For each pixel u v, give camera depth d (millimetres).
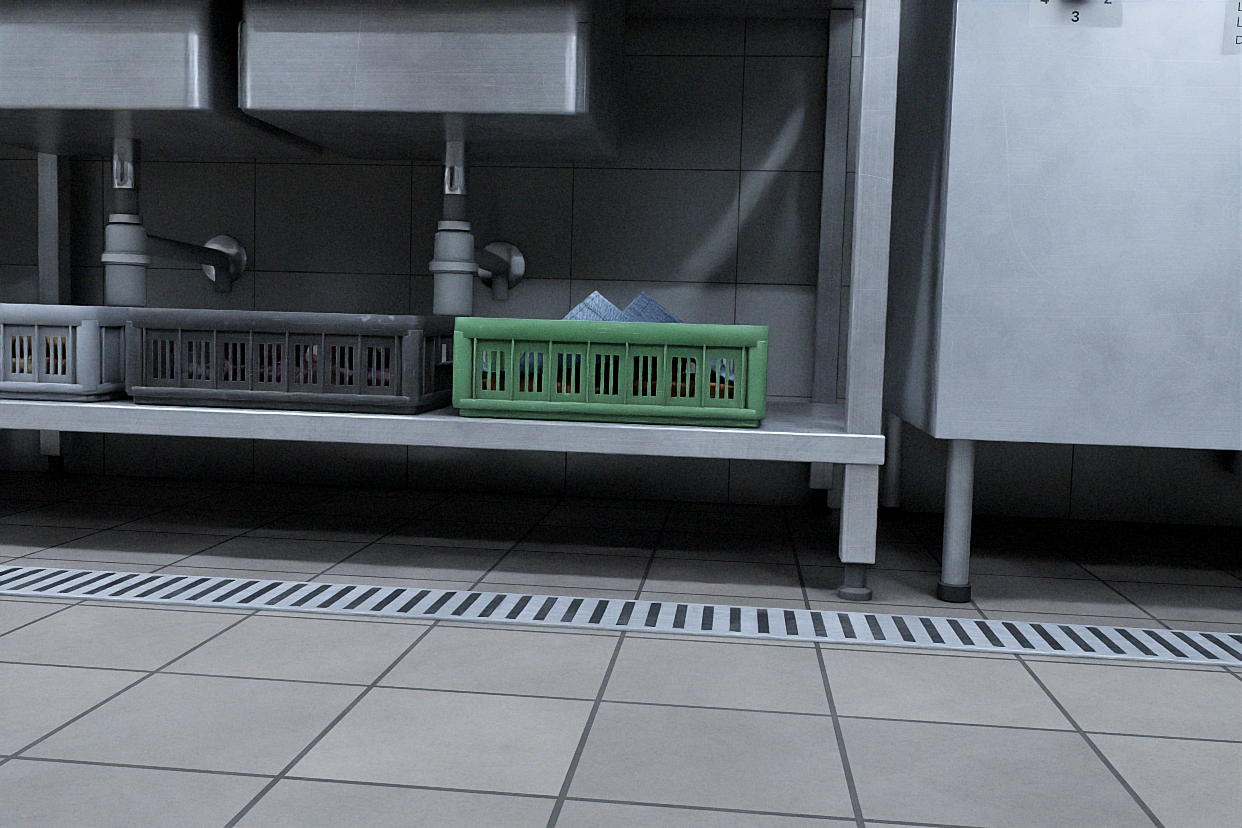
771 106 1988
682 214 2018
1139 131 1260
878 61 1299
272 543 1578
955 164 1283
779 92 1985
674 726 908
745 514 1937
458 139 1670
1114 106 1261
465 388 1393
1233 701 1012
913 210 1540
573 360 1382
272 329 1413
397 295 2083
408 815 732
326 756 826
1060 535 1824
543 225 2046
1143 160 1261
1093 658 1134
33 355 1457
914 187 1538
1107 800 788
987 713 961
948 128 1296
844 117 1899
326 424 1393
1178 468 1958
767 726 914
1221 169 1253
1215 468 1951
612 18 1664
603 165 2027
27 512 1758
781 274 2007
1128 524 1950
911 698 994
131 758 811
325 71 1464
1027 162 1275
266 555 1499
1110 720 953
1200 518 1960
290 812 731
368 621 1192
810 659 1102
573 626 1188
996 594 1399
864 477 1333
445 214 1705
